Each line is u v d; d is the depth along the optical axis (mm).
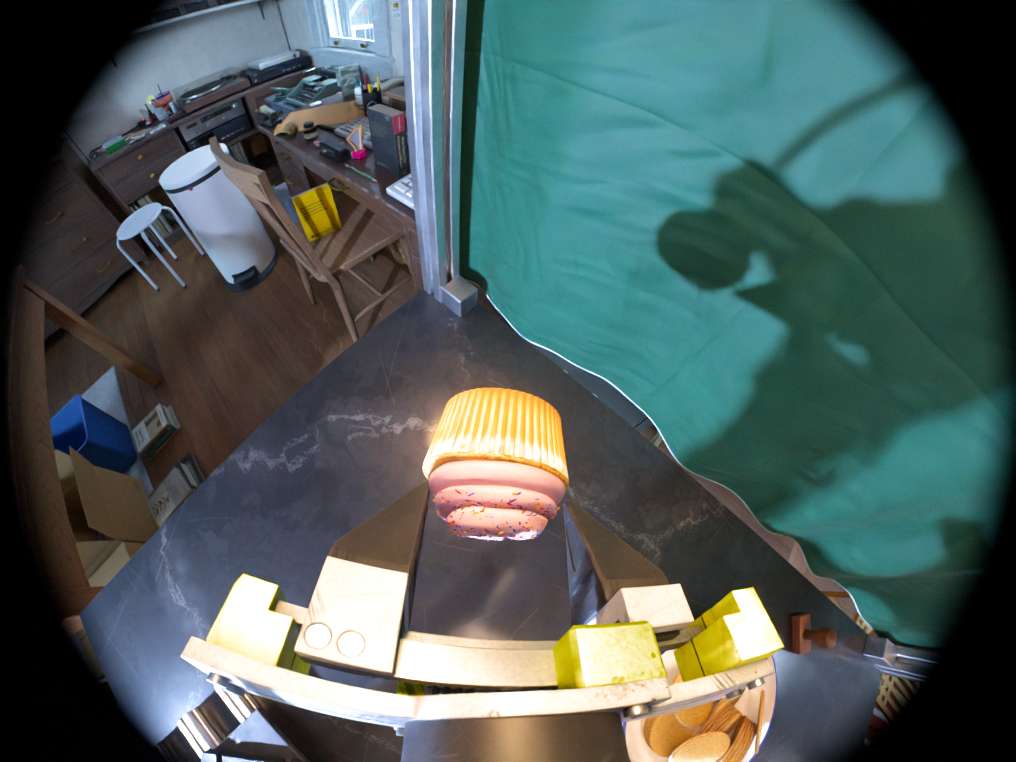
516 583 336
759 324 243
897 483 196
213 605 263
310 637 55
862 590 313
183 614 247
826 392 208
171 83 1121
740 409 297
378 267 1606
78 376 1074
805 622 306
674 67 149
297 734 215
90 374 1096
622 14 135
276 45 1439
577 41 164
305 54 1496
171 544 281
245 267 1397
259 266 1467
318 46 1356
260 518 324
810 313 197
